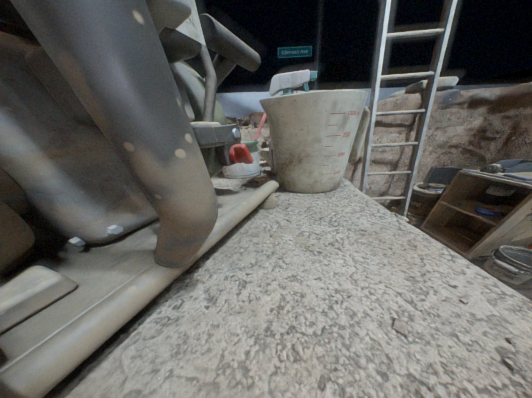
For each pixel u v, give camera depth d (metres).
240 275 0.146
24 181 0.091
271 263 0.157
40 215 0.111
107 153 0.118
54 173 0.097
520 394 0.075
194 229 0.072
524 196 1.076
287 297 0.124
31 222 0.136
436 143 1.541
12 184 0.088
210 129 0.102
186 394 0.080
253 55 0.172
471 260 1.129
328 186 0.309
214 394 0.080
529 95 1.139
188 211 0.064
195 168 0.059
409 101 1.311
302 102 0.216
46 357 0.067
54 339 0.072
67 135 0.099
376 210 0.241
